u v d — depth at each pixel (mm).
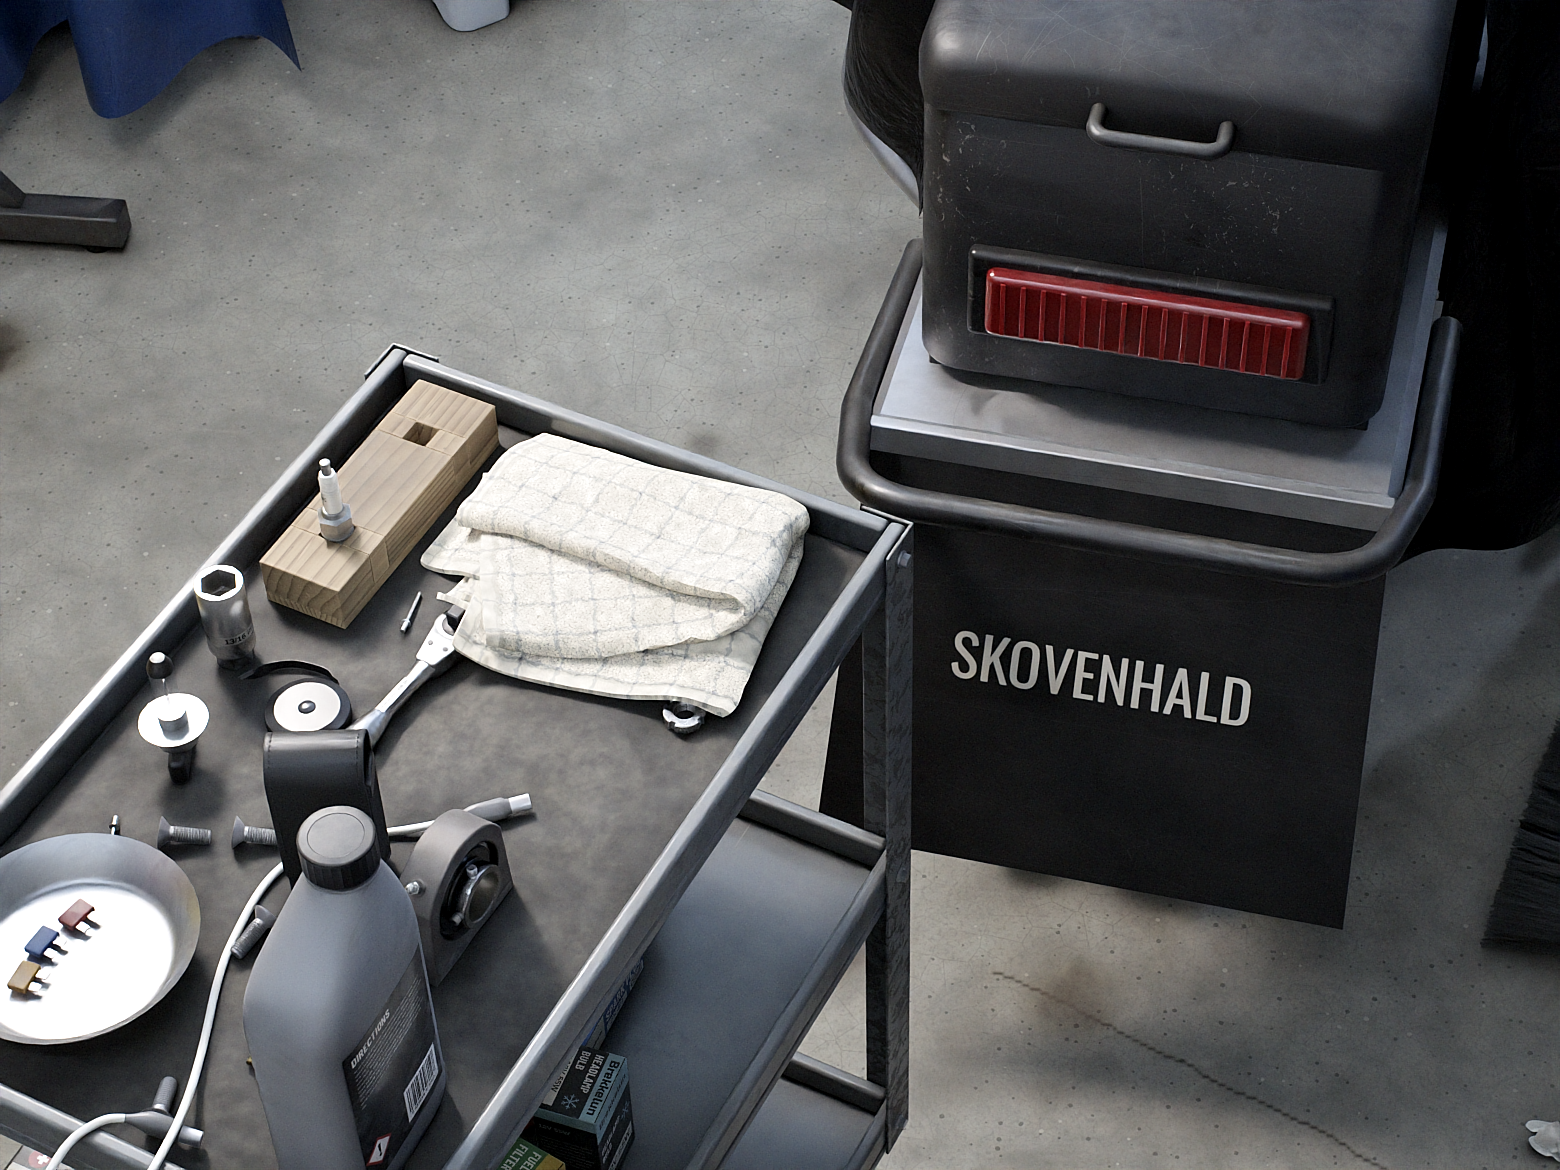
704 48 3693
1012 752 2462
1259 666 2379
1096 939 2773
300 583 1950
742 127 3588
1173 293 2244
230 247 3459
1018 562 2390
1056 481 2350
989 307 2285
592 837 1842
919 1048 2696
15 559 3131
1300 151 2133
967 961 2759
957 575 2408
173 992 1770
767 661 1936
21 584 3106
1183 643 2386
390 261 3437
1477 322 2646
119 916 1795
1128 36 2141
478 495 2004
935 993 2736
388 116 3616
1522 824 2788
